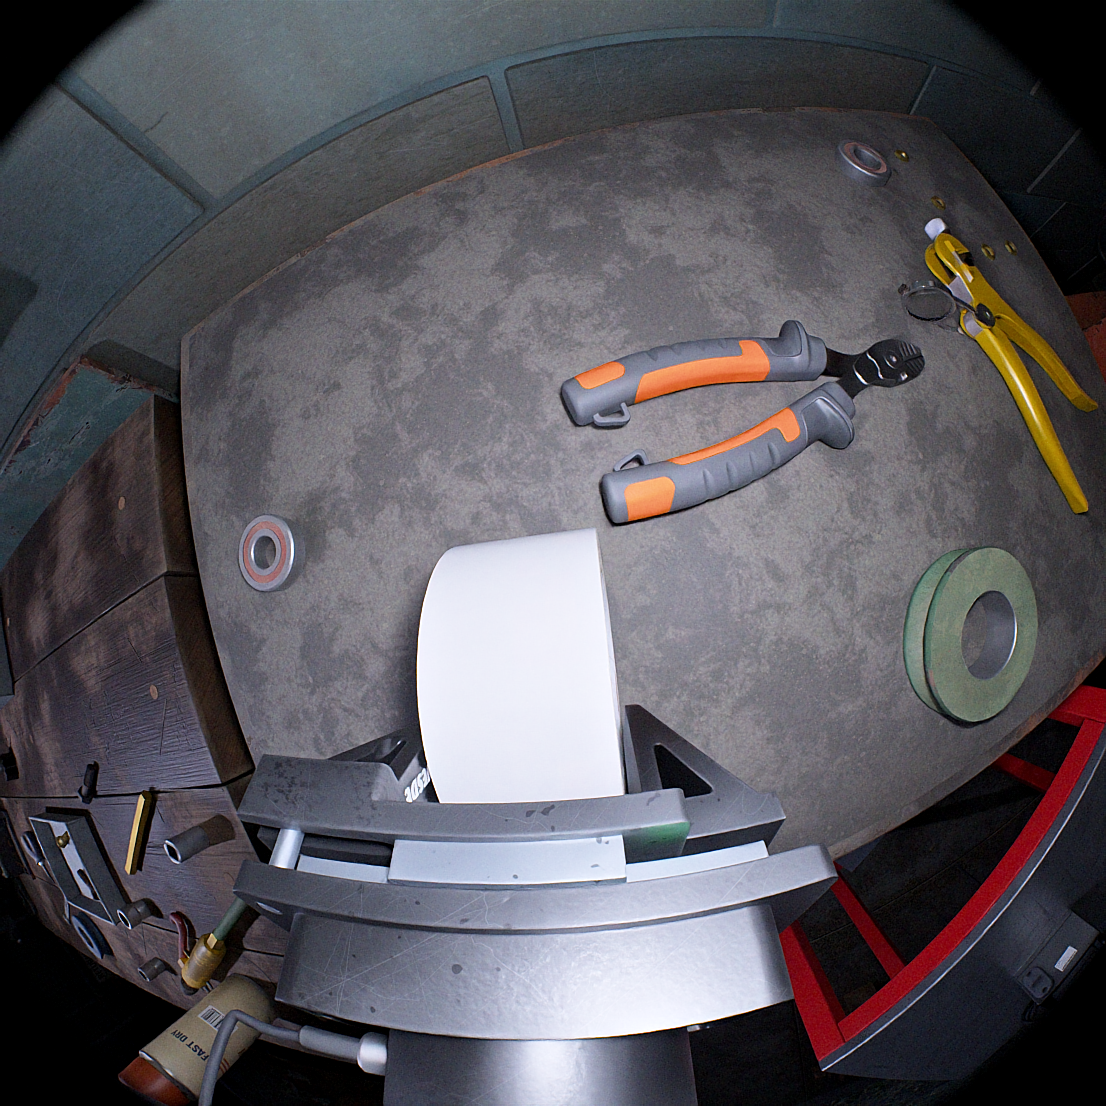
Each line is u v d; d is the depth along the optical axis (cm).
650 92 21.8
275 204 22.2
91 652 30.6
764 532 19.3
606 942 5.4
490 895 6.0
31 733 33.2
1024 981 13.5
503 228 22.0
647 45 17.5
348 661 21.5
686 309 20.4
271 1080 86.8
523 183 22.1
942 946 21.3
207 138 14.5
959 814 93.1
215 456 23.6
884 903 94.3
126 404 30.1
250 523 21.5
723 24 15.4
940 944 21.7
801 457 19.3
